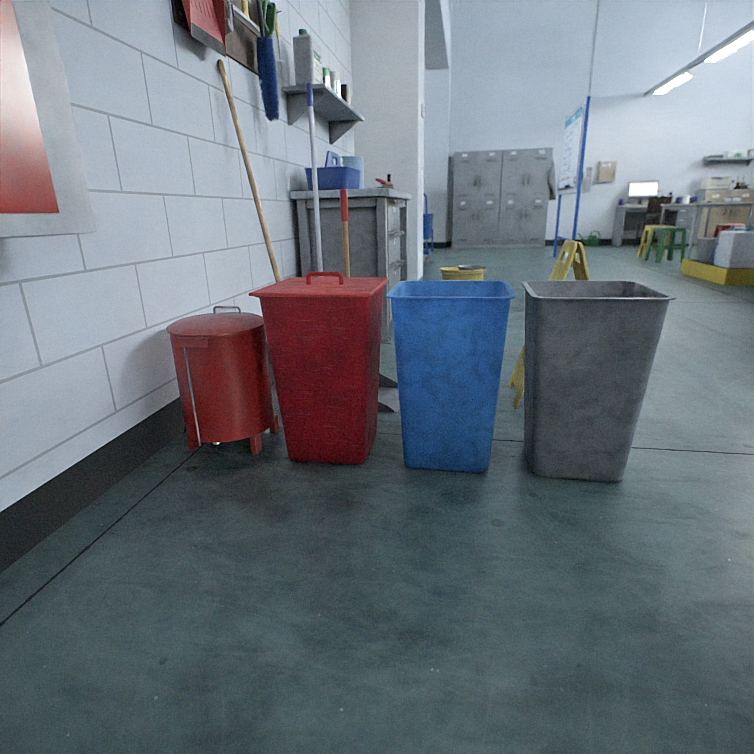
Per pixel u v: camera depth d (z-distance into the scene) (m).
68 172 0.923
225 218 1.974
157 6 1.505
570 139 6.502
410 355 1.300
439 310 1.240
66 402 1.212
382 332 2.822
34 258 1.108
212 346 1.403
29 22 0.831
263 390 1.546
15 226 0.819
